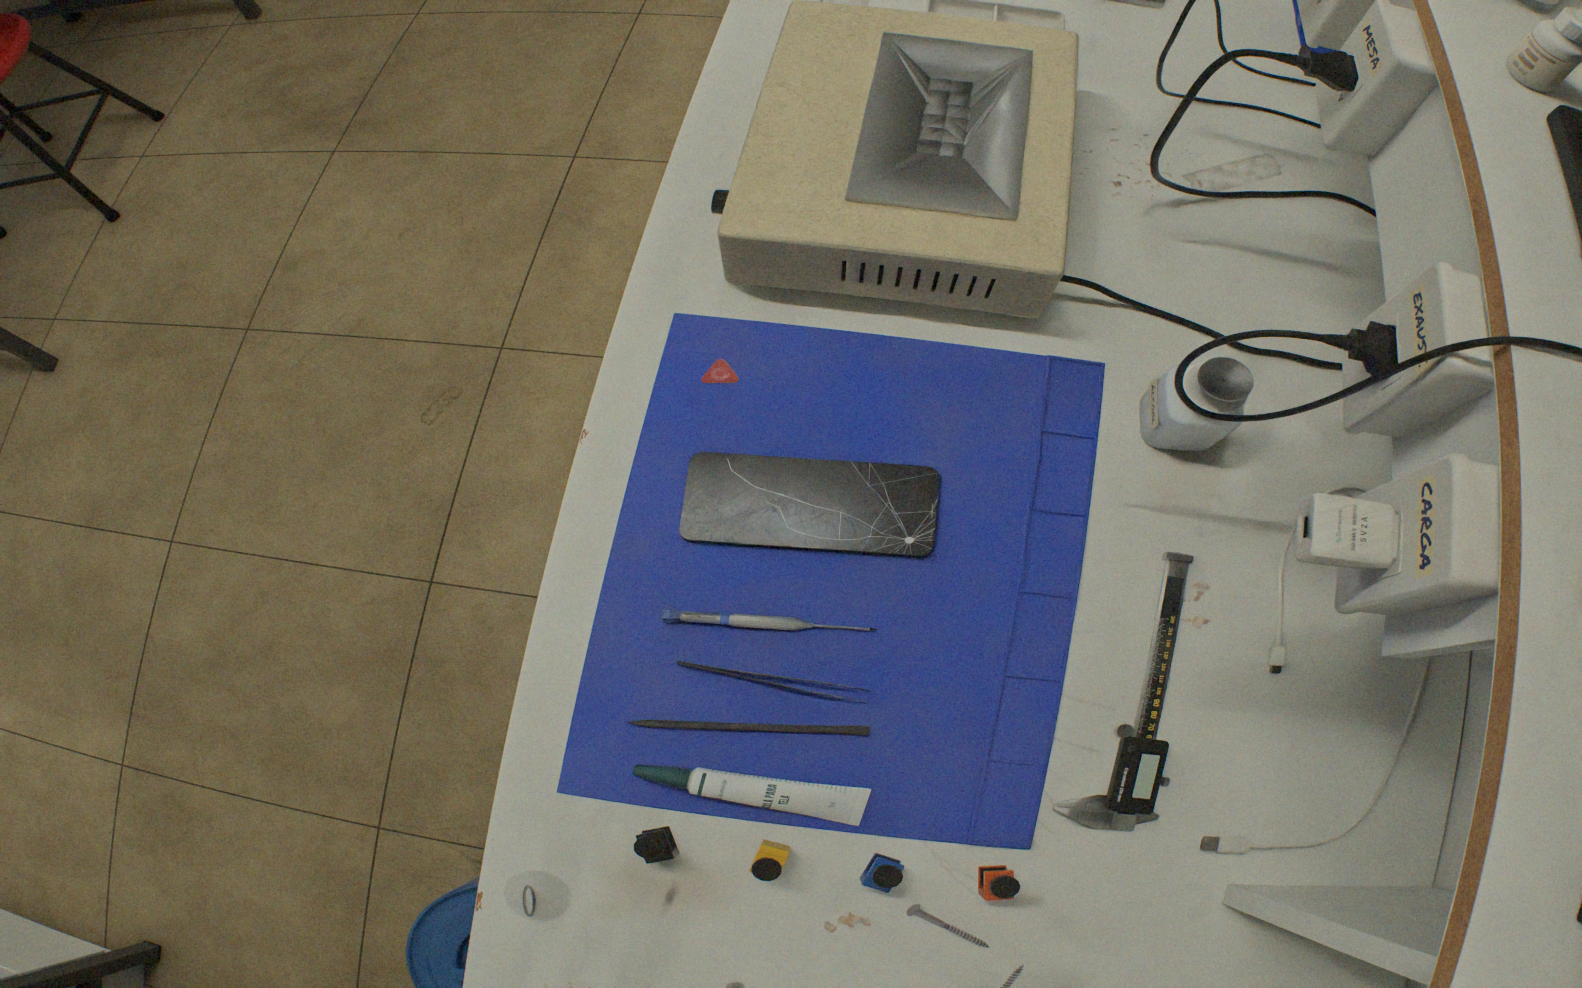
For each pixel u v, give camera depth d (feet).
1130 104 2.710
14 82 5.948
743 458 2.390
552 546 2.373
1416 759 2.234
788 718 2.267
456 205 5.485
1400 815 2.198
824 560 2.358
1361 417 1.679
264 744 4.712
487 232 5.433
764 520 2.353
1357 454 2.434
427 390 5.189
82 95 5.168
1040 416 2.439
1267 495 2.405
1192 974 2.108
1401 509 1.483
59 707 4.736
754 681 2.288
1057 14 2.753
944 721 2.265
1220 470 2.421
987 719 2.266
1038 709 2.271
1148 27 2.801
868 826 2.205
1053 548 2.365
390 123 5.660
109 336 5.304
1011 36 2.402
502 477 5.067
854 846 2.199
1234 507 2.397
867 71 2.362
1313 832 2.193
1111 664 2.303
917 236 2.232
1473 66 1.468
